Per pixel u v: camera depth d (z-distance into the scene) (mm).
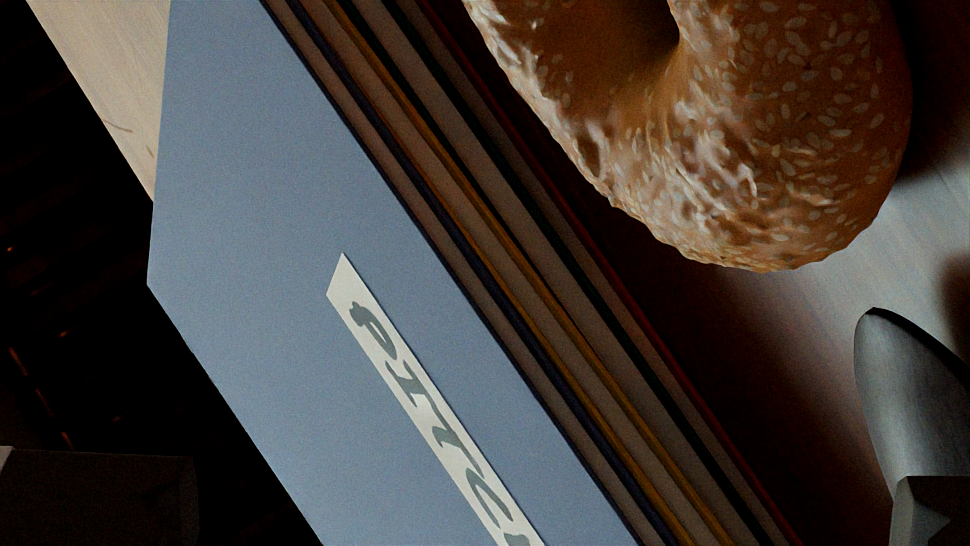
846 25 287
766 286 383
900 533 126
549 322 428
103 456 125
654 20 333
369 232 457
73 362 2273
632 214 346
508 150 445
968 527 119
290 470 677
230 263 587
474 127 436
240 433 2319
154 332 2154
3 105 2280
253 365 636
